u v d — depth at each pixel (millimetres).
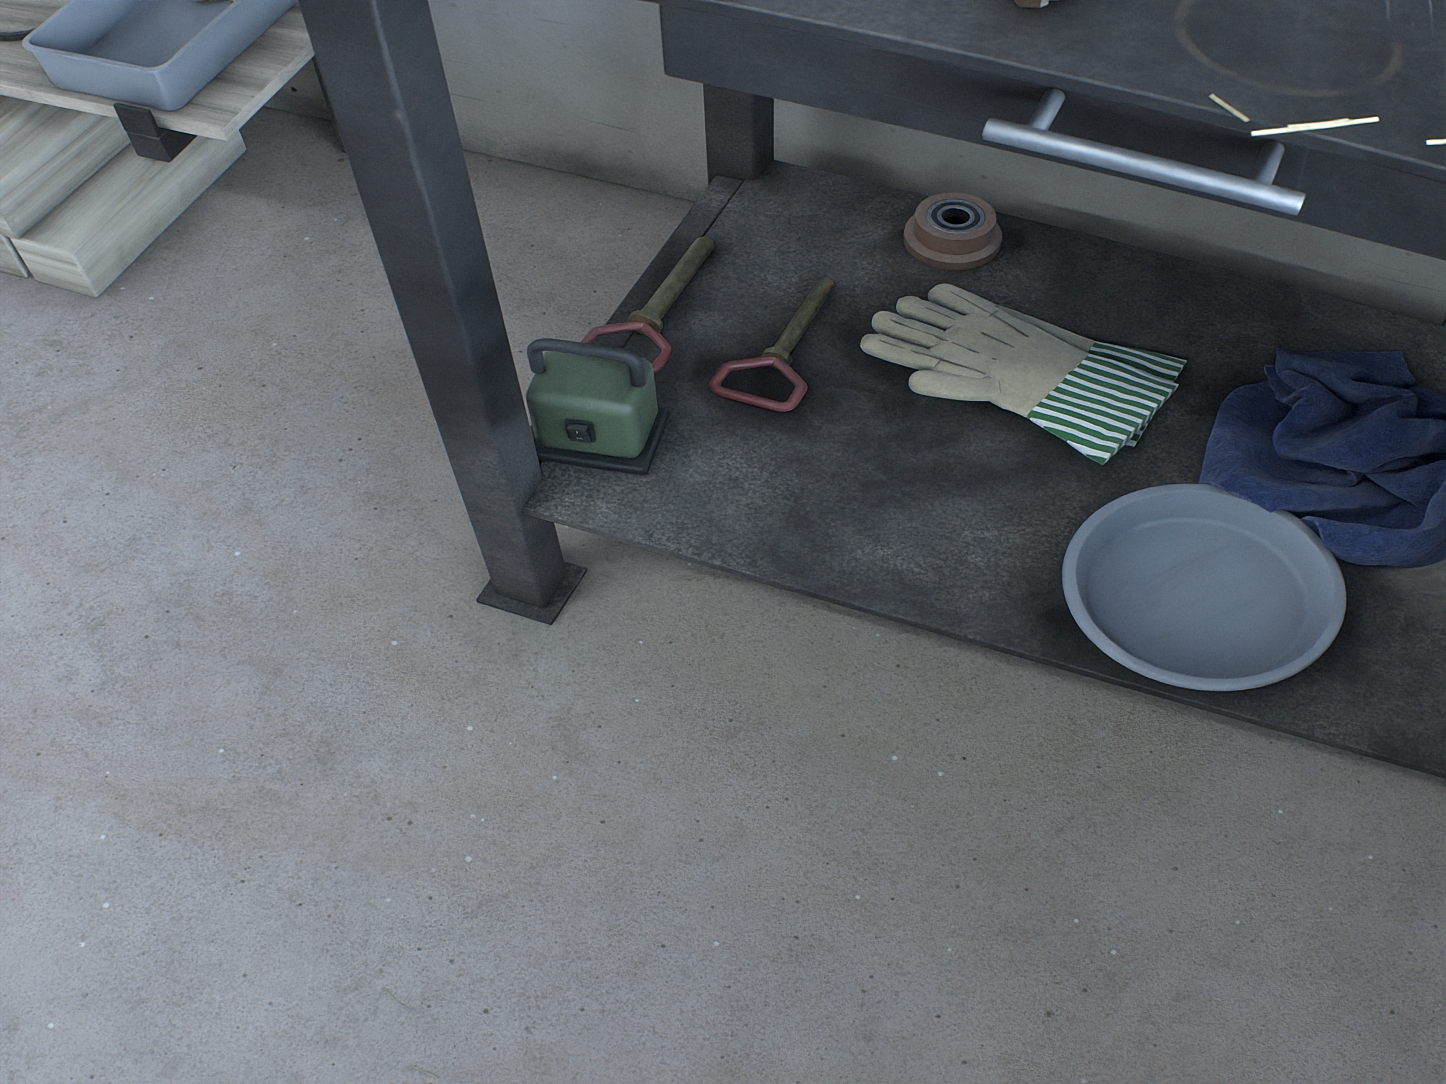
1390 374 1415
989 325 1423
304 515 1590
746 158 1558
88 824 1393
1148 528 1323
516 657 1491
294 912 1344
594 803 1403
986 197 1654
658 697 1464
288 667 1487
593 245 1802
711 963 1314
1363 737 1213
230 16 1496
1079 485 1359
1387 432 1296
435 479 1613
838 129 1641
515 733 1444
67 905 1346
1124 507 1300
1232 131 718
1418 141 627
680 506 1352
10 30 1590
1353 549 1263
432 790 1412
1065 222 1644
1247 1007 1279
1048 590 1298
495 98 1788
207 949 1323
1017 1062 1258
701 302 1488
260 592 1537
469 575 1545
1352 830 1371
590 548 1561
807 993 1297
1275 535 1302
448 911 1344
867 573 1310
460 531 1575
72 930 1333
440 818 1396
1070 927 1326
